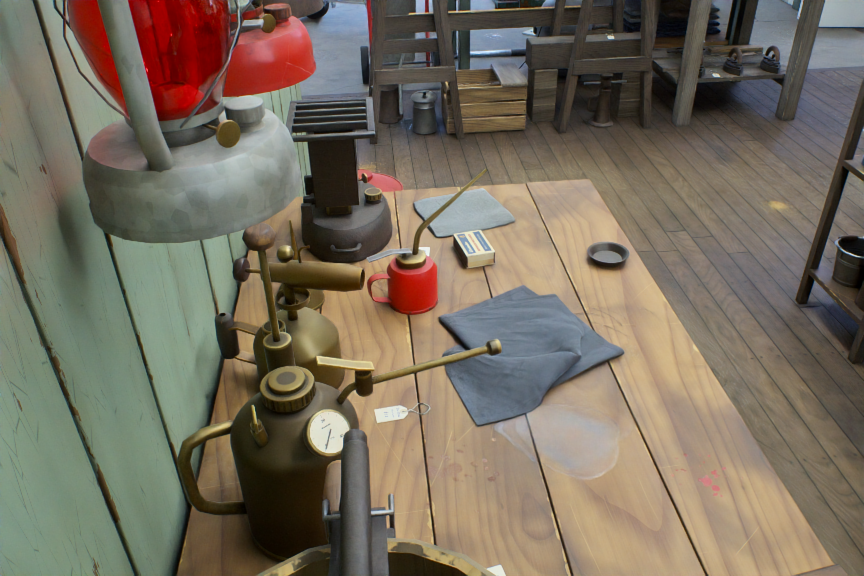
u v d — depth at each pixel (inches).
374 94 139.35
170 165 19.22
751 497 31.25
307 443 25.39
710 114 153.98
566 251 48.41
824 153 136.27
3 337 18.14
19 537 18.24
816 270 93.28
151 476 28.19
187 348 34.25
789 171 130.22
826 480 72.02
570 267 46.77
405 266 41.81
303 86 175.19
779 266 104.43
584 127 149.59
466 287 45.14
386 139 146.74
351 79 178.75
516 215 52.72
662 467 32.76
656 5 159.32
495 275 46.19
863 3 201.99
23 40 20.13
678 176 129.57
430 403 36.57
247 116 20.79
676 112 148.18
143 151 18.59
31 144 20.17
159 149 18.58
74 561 21.22
